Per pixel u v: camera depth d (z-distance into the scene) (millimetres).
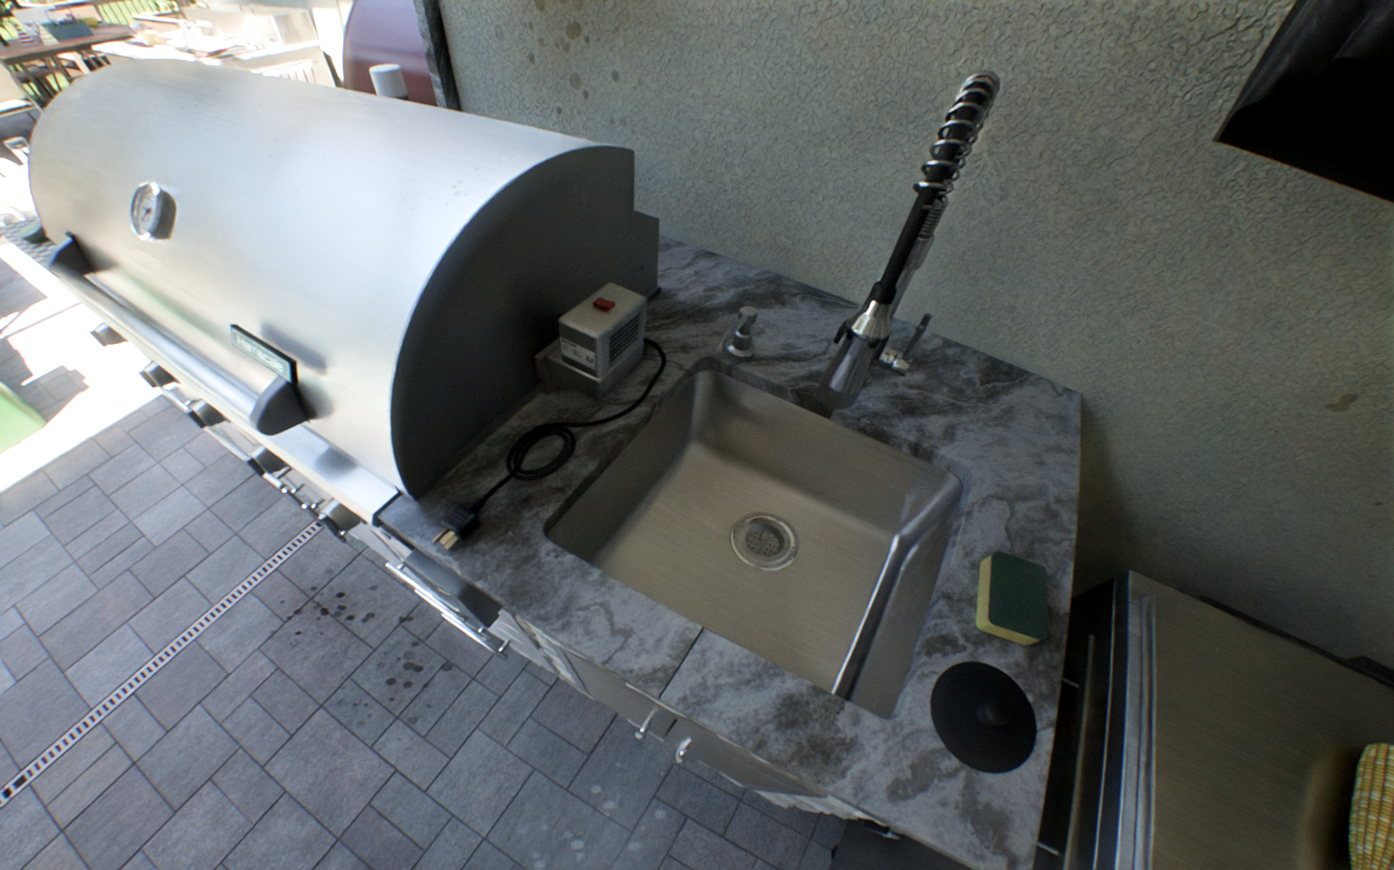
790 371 746
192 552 1382
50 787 960
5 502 1415
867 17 566
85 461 1550
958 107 326
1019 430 706
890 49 581
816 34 607
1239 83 438
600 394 624
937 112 608
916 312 837
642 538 812
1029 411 735
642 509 840
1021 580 510
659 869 1010
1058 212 618
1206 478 756
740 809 1101
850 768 412
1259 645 544
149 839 931
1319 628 822
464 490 570
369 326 445
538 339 614
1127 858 414
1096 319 687
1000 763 414
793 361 761
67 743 1041
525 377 629
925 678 468
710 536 826
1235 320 588
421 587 875
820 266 868
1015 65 529
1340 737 472
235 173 522
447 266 435
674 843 1046
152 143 583
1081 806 490
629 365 655
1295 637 836
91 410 1702
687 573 780
